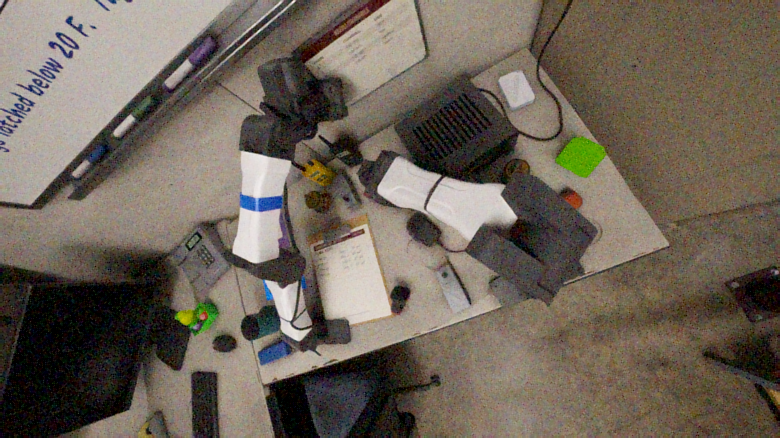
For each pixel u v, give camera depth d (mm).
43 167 492
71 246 785
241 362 855
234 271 922
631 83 474
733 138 355
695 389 951
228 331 894
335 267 768
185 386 938
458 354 1288
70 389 730
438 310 651
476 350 1261
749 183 360
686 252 1020
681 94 396
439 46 611
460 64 692
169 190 727
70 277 955
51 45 335
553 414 1108
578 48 558
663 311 1022
